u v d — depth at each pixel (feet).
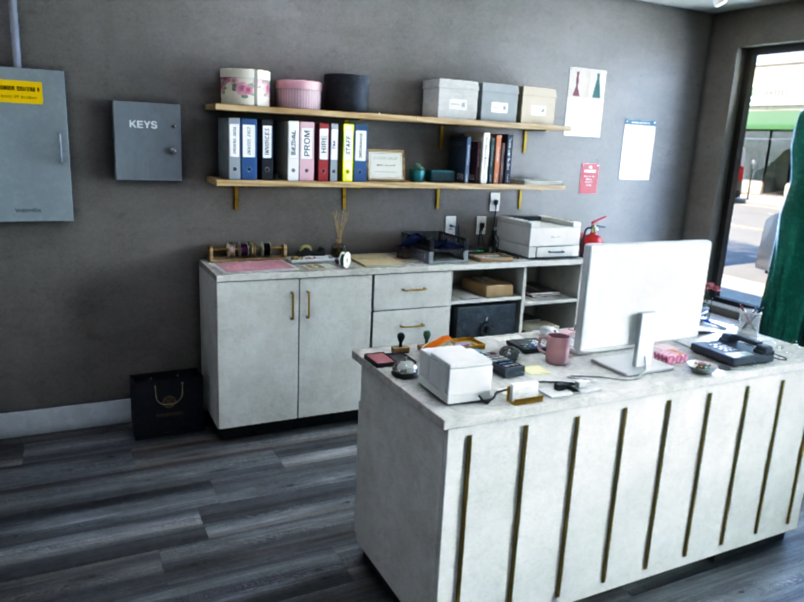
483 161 12.766
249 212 11.809
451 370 6.193
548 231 13.120
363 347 11.732
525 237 13.091
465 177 12.710
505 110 12.759
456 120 12.264
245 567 7.936
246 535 8.565
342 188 12.467
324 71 11.830
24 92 9.654
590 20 14.036
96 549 8.138
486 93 12.498
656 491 7.477
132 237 11.056
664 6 14.805
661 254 7.376
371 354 7.506
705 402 7.533
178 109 10.650
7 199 9.860
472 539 6.456
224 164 10.963
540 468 6.641
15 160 9.793
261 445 11.043
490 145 12.825
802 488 8.807
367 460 7.743
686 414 7.435
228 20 10.953
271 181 11.026
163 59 10.662
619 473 7.139
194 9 10.696
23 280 10.497
